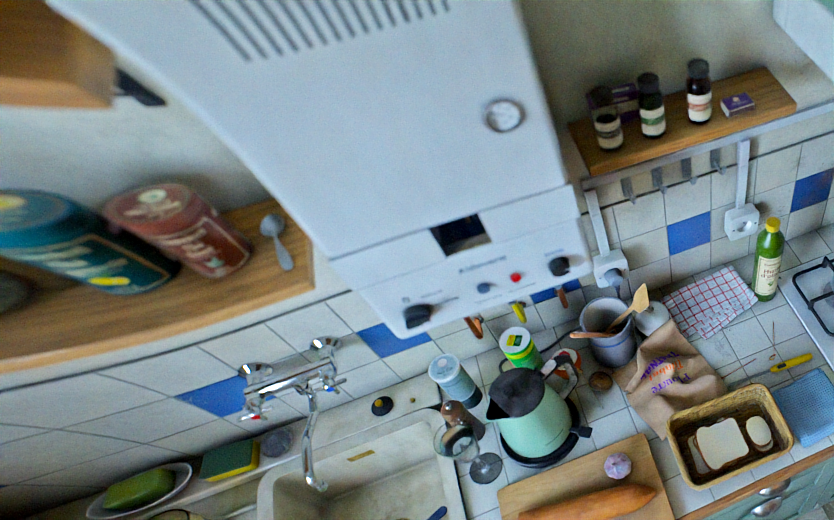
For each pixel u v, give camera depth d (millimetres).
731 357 1414
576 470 1241
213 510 1228
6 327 753
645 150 976
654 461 1250
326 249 747
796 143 1321
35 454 1113
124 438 1150
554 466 1267
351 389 1321
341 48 567
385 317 891
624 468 1207
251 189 862
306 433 1103
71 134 746
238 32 523
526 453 1229
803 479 1476
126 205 717
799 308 1483
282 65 555
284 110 588
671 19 949
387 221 755
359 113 627
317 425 1312
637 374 1308
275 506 1216
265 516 1196
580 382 1380
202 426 1204
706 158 1236
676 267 1492
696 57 1027
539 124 739
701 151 1197
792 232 1600
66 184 785
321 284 1062
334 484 1360
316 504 1370
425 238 804
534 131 744
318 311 1099
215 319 770
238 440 1286
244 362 1114
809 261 1581
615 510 1153
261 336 1082
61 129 741
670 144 987
